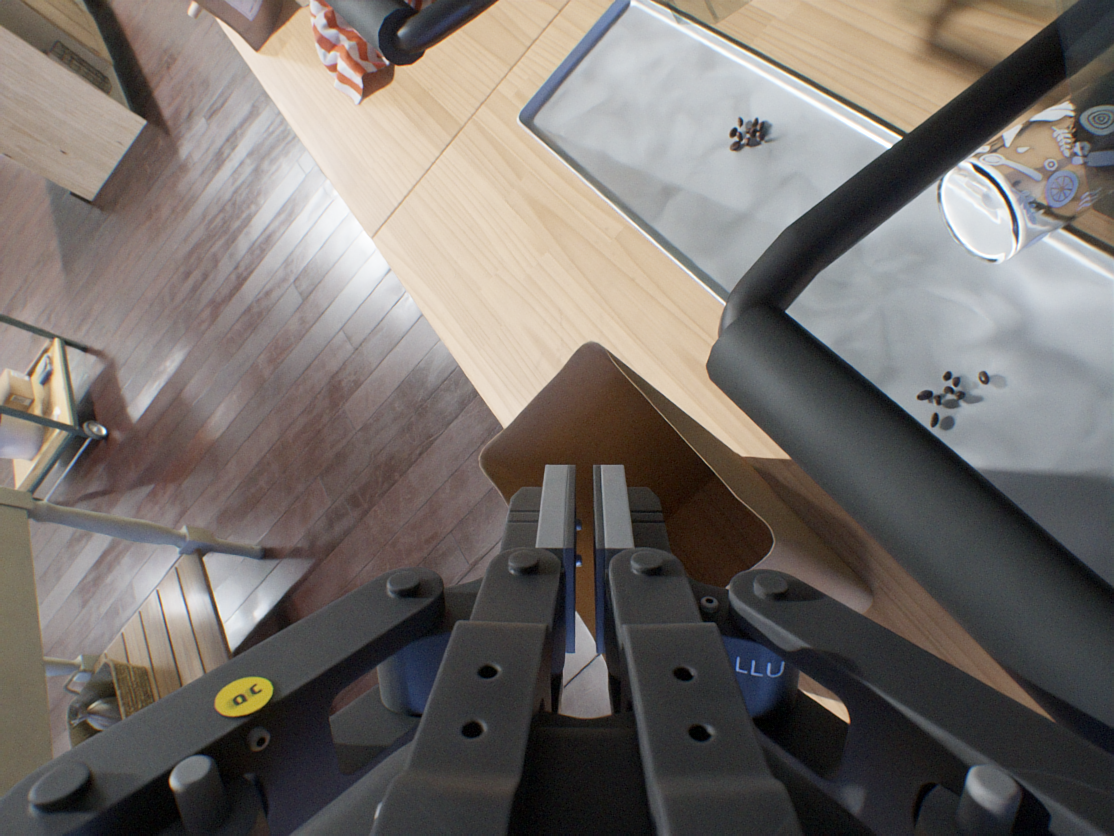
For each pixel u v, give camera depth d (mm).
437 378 2031
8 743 1269
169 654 1960
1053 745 79
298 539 2155
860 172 136
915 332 481
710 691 81
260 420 2435
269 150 2947
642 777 78
